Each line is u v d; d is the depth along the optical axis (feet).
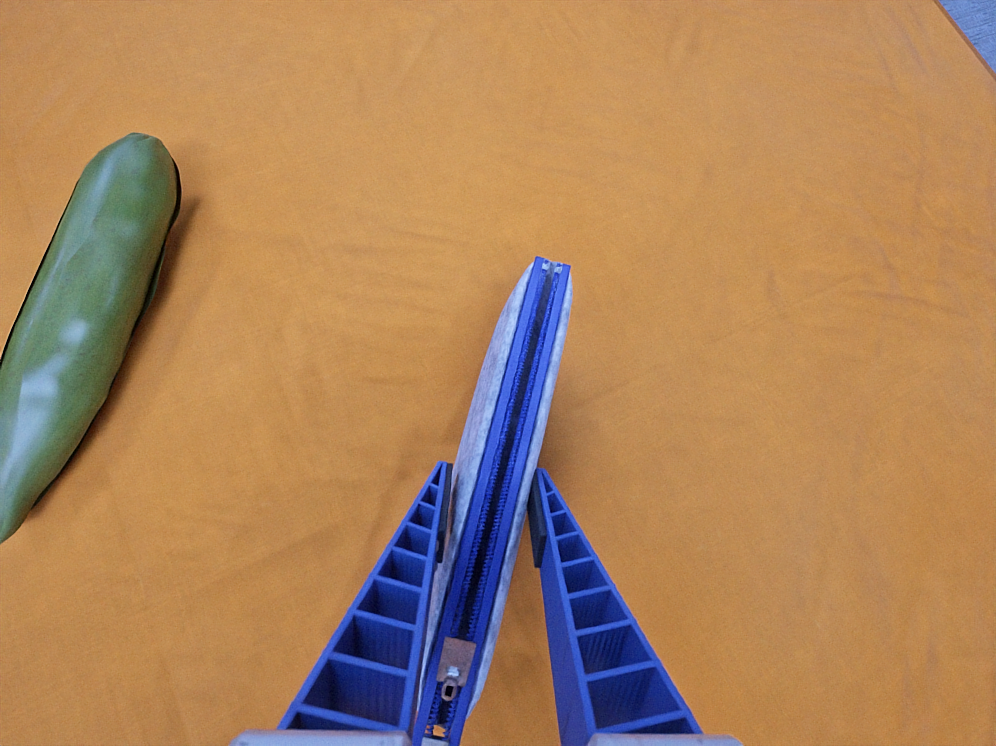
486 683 0.625
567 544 0.412
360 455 0.677
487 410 0.478
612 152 0.857
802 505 0.735
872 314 0.835
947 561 0.739
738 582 0.694
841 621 0.698
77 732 0.562
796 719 0.658
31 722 0.560
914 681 0.689
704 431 0.746
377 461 0.678
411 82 0.844
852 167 0.913
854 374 0.802
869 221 0.885
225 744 0.576
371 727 0.244
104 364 0.601
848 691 0.675
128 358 0.673
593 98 0.882
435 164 0.808
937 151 0.948
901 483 0.763
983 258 0.895
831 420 0.776
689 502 0.715
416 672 0.275
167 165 0.651
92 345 0.586
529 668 0.635
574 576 0.384
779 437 0.758
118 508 0.625
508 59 0.881
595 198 0.828
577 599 0.346
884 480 0.761
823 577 0.711
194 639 0.599
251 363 0.691
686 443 0.738
